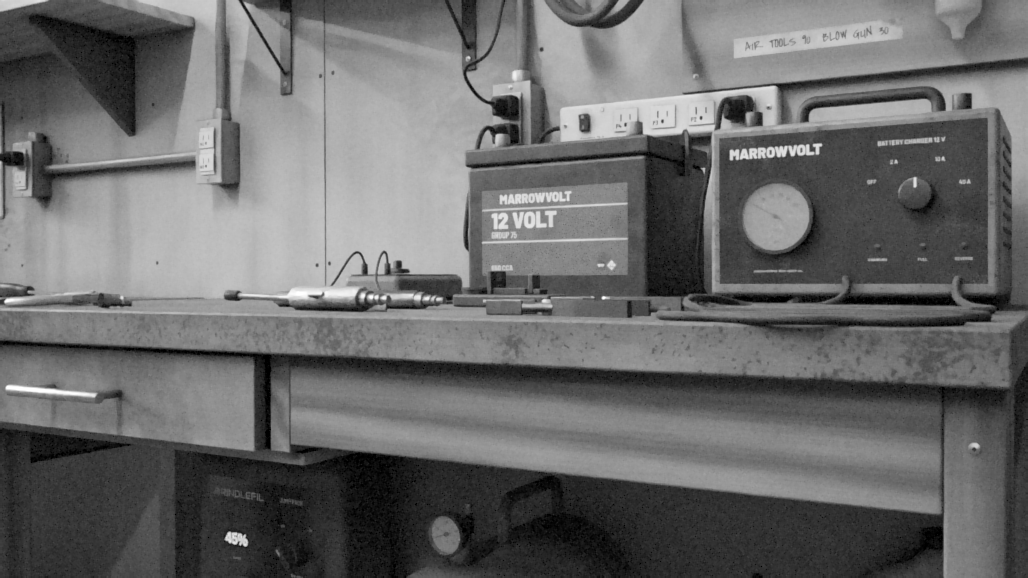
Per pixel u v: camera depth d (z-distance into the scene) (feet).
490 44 4.226
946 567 2.089
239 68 5.483
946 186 2.912
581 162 3.532
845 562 3.846
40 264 6.401
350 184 5.088
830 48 3.804
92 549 6.155
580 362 2.413
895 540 3.751
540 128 4.467
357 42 5.058
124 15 5.373
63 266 6.281
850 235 3.051
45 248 6.373
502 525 3.575
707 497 4.128
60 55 5.510
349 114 5.088
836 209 3.072
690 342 2.270
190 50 5.680
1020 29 3.473
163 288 5.810
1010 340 1.937
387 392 2.838
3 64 6.588
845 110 3.834
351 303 3.051
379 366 2.852
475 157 3.770
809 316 2.105
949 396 2.083
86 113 6.156
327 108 5.163
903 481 2.130
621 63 4.312
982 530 2.053
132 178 5.942
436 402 2.751
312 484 4.325
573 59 4.431
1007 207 3.144
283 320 2.907
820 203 3.097
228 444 3.090
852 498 2.185
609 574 3.751
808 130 3.115
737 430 2.316
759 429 2.289
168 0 5.771
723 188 3.255
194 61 5.664
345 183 5.105
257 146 5.418
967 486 2.067
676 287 3.619
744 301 3.274
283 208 5.324
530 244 3.646
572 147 3.542
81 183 6.185
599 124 4.253
